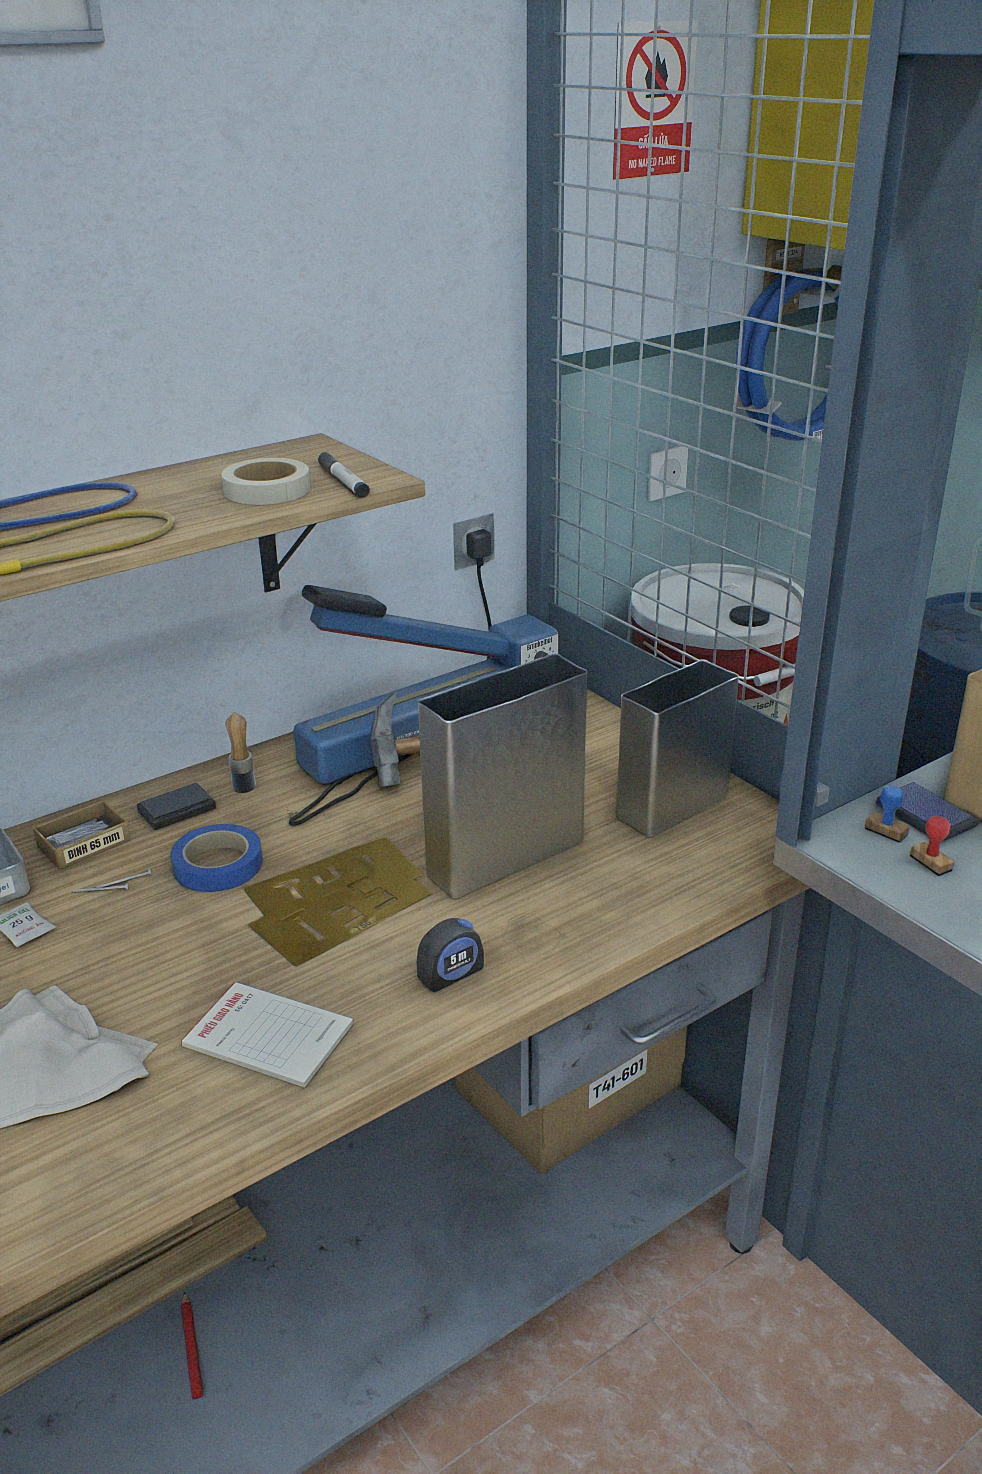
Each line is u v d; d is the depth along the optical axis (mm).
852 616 1382
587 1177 1916
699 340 2078
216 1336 1696
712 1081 2090
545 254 1785
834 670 1402
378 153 1622
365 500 1509
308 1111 1247
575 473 2035
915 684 2297
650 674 1898
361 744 1761
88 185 1433
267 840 1654
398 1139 1986
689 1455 1749
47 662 1632
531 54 1678
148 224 1489
